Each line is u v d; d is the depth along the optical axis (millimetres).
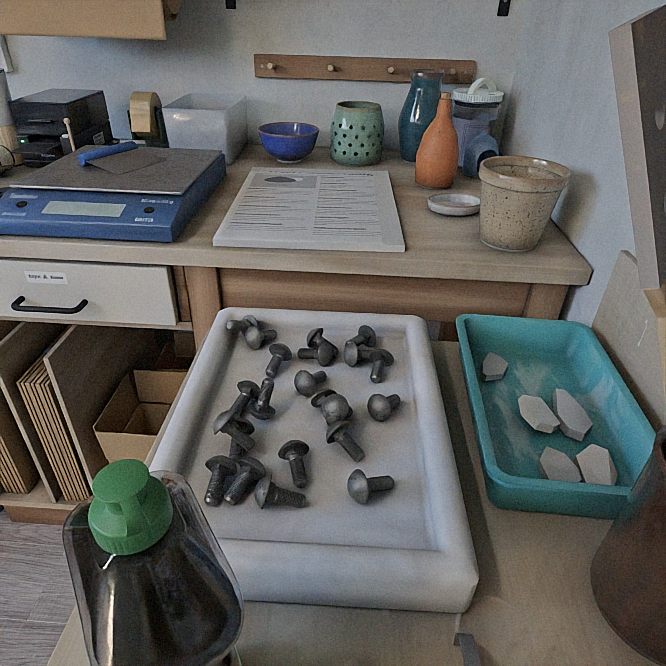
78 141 1087
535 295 806
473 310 841
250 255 774
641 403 593
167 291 825
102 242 789
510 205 741
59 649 392
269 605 424
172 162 962
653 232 275
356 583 399
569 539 482
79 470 1244
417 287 824
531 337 716
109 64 1256
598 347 655
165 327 890
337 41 1194
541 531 489
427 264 762
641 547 367
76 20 1026
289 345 683
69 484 1271
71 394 1125
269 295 852
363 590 404
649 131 261
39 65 1268
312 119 1296
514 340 721
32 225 784
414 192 1024
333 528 449
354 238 791
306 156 1237
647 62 253
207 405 573
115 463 201
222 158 1039
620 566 391
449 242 817
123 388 1320
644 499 365
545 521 498
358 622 414
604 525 496
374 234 806
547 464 543
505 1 1123
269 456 518
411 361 636
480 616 420
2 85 1036
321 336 667
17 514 1368
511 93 1220
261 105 1285
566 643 404
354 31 1181
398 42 1187
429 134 996
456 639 395
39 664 1099
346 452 524
